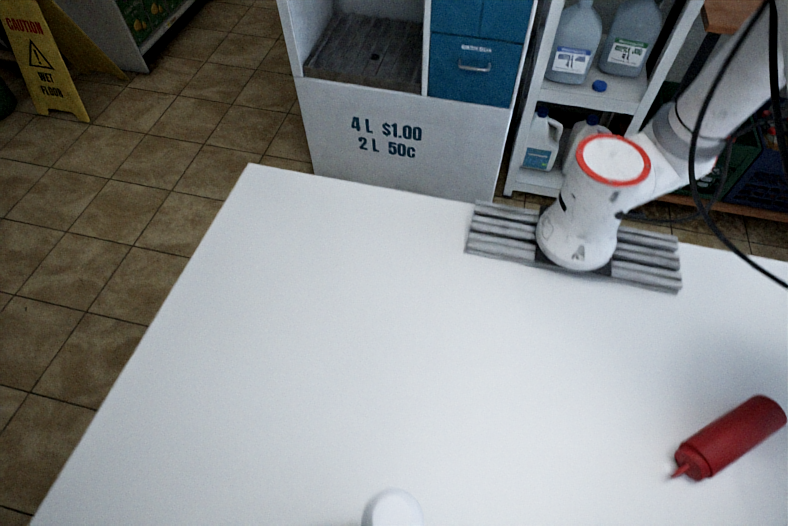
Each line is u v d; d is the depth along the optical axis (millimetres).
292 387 788
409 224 987
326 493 697
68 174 2148
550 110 2252
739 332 845
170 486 703
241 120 2361
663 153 759
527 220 957
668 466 717
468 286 900
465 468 716
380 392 783
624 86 1615
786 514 680
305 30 1565
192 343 834
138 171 2158
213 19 2902
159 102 2442
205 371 804
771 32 484
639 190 754
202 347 830
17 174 2148
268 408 768
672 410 766
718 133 700
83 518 679
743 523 674
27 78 2267
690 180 610
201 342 835
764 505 687
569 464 719
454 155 1743
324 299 884
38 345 1670
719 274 915
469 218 996
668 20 1757
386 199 1026
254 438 742
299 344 832
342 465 719
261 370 805
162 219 1997
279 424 754
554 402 773
